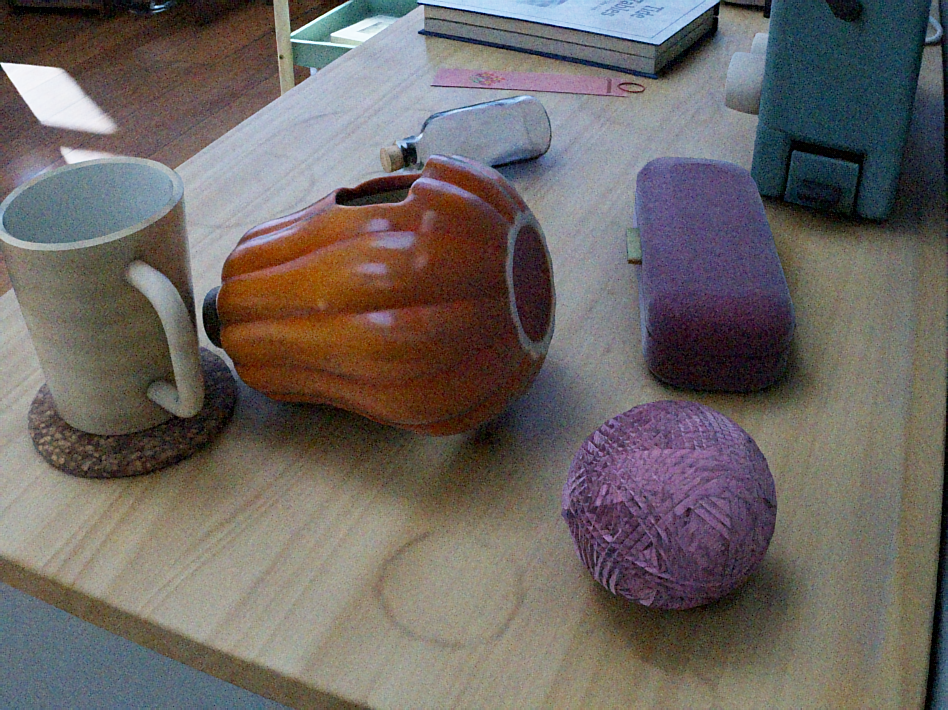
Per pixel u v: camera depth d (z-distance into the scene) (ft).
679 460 1.009
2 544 1.197
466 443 1.355
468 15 2.630
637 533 1.002
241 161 2.074
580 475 1.066
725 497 1.002
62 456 1.301
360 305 1.163
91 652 1.286
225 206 1.911
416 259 1.140
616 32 2.452
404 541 1.211
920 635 1.070
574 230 1.819
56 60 8.868
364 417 1.400
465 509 1.255
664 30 2.473
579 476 1.068
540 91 2.366
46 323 1.222
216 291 1.400
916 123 2.261
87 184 1.346
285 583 1.156
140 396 1.303
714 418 1.069
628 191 1.944
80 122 7.589
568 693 1.030
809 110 1.764
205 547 1.201
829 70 1.708
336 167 2.040
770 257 1.493
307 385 1.286
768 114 1.805
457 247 1.153
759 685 1.029
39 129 7.519
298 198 1.931
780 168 1.851
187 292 1.311
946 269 1.718
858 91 1.705
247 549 1.200
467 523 1.235
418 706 1.019
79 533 1.216
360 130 2.189
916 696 1.003
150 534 1.217
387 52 2.605
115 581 1.154
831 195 1.767
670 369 1.423
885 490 1.265
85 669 1.325
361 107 2.297
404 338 1.149
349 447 1.350
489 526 1.231
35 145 7.266
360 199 1.351
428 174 1.206
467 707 1.018
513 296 1.191
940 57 2.674
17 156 7.118
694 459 1.009
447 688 1.038
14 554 1.185
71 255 1.152
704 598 1.032
